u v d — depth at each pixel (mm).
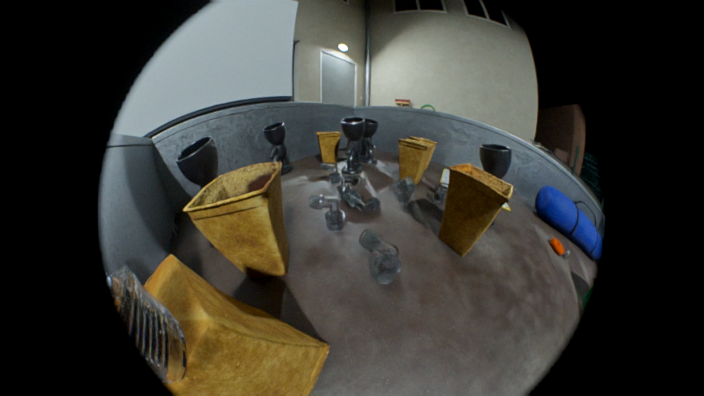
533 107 739
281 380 52
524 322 86
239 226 130
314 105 733
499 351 74
